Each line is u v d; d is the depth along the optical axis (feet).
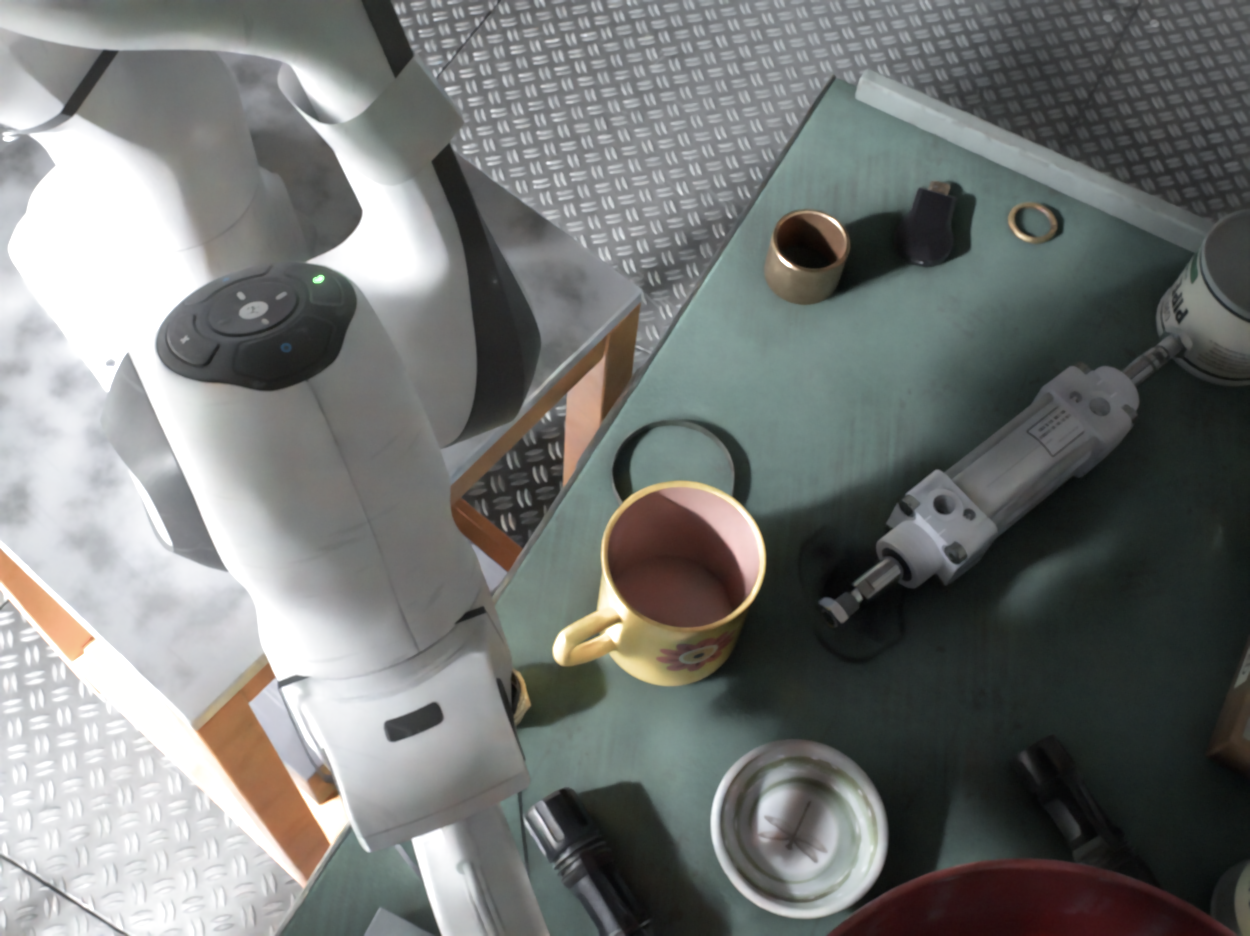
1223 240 2.965
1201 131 7.347
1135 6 7.719
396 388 1.619
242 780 3.305
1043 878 2.148
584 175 7.031
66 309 3.246
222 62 2.712
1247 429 3.050
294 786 3.643
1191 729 2.744
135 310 2.971
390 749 1.667
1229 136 7.341
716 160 7.112
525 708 2.636
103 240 2.840
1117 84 7.462
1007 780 2.681
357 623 1.674
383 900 2.530
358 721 1.699
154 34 1.484
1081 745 2.719
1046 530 2.919
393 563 1.649
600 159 7.080
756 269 3.174
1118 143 7.284
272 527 1.586
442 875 1.732
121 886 5.419
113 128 2.454
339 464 1.567
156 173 2.606
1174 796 2.683
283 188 3.154
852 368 3.071
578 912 2.537
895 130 3.371
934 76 7.428
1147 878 2.520
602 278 3.390
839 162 3.320
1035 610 2.839
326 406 1.545
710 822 2.619
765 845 2.578
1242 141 7.330
